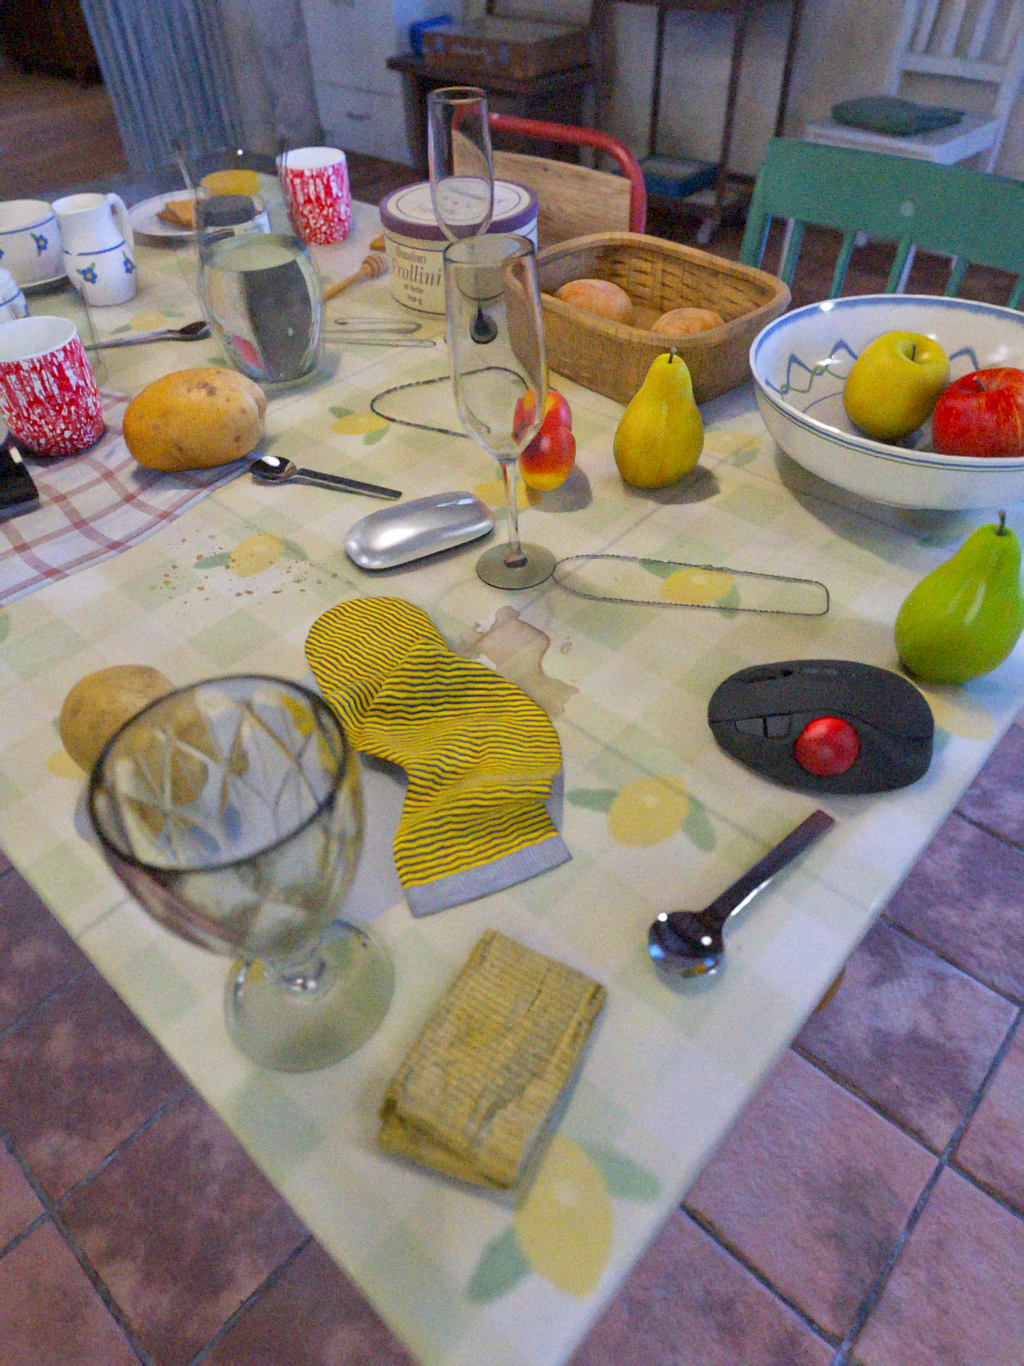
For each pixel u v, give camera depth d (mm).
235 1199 1048
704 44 3250
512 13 3594
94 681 461
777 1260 987
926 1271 976
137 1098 1135
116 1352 946
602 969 418
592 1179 354
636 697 544
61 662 583
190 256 1118
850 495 693
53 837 482
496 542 663
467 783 479
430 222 896
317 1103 379
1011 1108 1093
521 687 553
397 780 503
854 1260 985
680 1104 374
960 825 1393
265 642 591
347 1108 377
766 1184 1041
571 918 438
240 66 4056
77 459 768
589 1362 928
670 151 3557
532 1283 330
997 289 2867
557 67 3328
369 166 4089
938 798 483
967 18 2690
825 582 617
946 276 2957
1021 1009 1184
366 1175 358
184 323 970
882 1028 1168
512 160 1332
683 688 548
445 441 771
